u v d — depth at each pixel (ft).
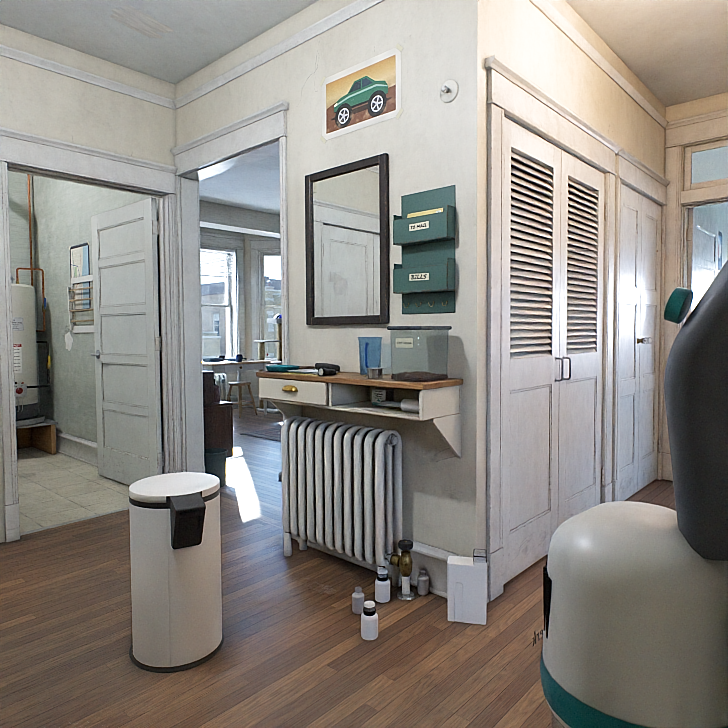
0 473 9.874
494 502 7.672
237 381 27.218
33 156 10.078
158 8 9.276
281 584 8.201
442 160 7.606
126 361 13.267
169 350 12.255
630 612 0.813
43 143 10.176
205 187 20.767
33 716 5.409
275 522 10.869
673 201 13.445
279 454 16.888
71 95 10.587
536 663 6.218
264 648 6.546
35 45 10.117
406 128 7.994
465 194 7.384
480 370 7.439
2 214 9.743
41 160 10.176
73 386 16.547
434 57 7.632
